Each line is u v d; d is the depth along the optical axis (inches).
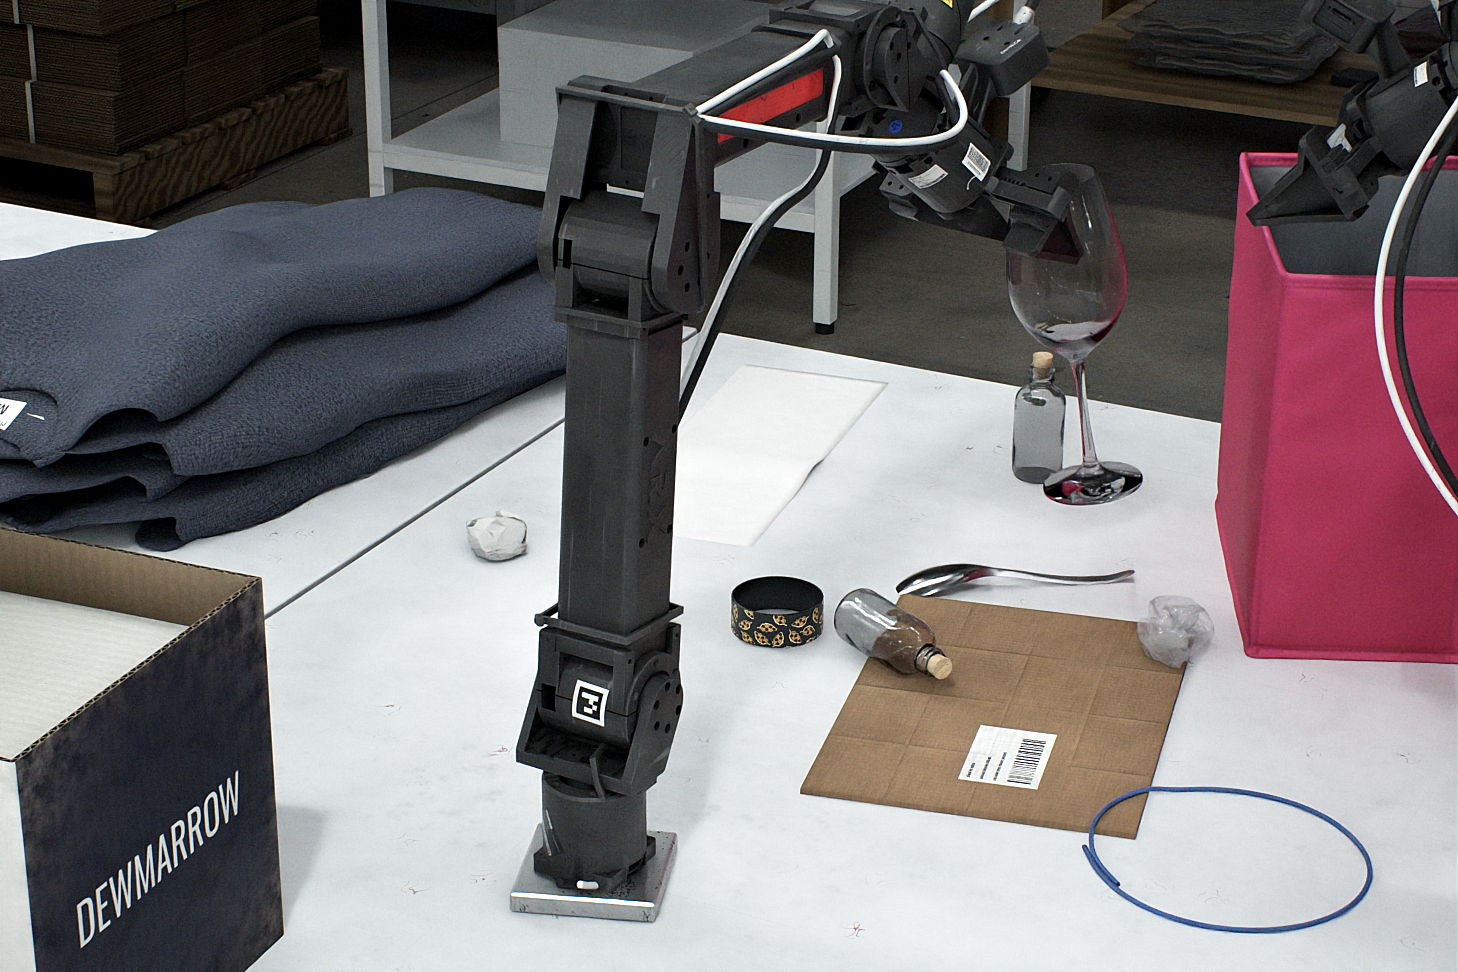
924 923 67.90
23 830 56.84
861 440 94.58
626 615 66.43
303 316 89.41
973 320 208.78
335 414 88.65
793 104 68.08
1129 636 81.31
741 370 100.20
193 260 91.34
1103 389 196.69
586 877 68.09
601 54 210.67
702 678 79.16
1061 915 68.26
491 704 77.70
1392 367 76.85
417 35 279.74
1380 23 72.68
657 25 214.20
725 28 213.55
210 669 62.39
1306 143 72.58
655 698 67.04
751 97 64.16
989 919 68.08
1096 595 84.09
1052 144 248.42
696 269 64.40
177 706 61.35
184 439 85.08
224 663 62.90
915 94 72.24
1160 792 73.61
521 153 214.04
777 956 66.57
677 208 63.16
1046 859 70.58
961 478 91.80
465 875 69.71
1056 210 74.09
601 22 214.88
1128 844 71.25
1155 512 89.50
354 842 71.08
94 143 224.57
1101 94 237.66
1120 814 72.26
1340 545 78.91
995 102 241.66
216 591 64.30
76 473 85.84
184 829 62.37
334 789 73.46
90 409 84.53
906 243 224.28
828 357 101.42
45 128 225.85
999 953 66.75
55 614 64.69
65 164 223.47
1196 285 215.94
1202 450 94.02
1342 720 77.21
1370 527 78.68
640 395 64.82
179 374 84.91
